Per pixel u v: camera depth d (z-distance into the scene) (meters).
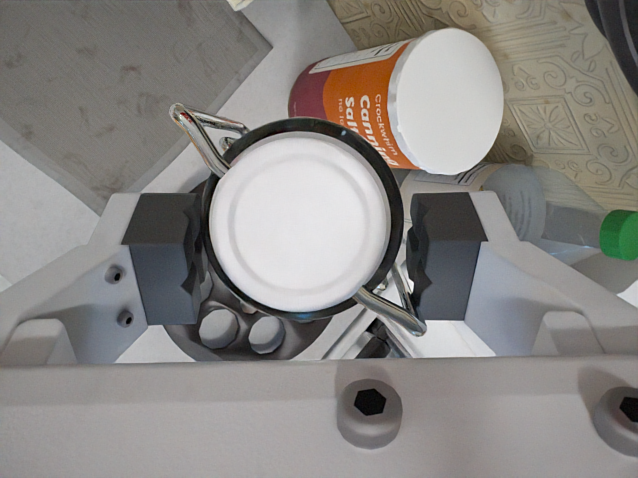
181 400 0.056
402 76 0.401
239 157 0.086
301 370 0.060
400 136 0.413
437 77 0.417
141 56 0.473
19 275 0.449
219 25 0.502
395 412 0.052
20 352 0.070
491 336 0.097
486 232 0.094
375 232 0.079
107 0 0.454
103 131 0.466
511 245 0.091
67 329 0.083
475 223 0.096
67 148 0.453
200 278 0.108
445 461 0.051
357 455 0.052
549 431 0.054
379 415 0.051
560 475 0.050
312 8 0.547
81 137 0.458
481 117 0.444
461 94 0.431
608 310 0.078
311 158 0.079
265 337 0.569
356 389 0.054
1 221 0.438
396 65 0.408
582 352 0.072
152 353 0.512
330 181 0.079
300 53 0.547
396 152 0.435
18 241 0.446
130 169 0.480
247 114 0.528
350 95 0.455
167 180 0.498
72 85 0.450
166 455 0.051
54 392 0.056
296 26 0.541
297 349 0.570
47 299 0.078
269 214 0.079
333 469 0.050
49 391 0.056
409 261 0.110
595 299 0.080
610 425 0.052
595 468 0.051
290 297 0.079
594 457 0.052
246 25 0.515
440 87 0.420
